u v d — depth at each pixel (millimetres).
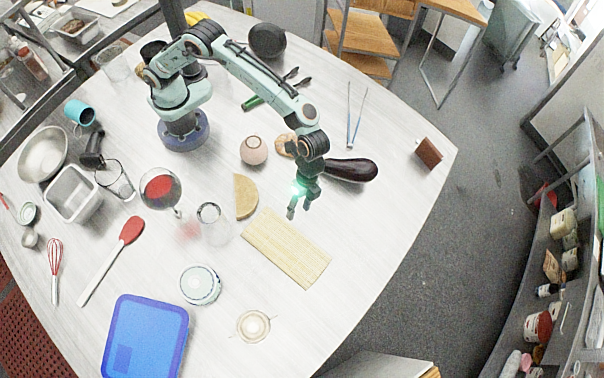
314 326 744
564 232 794
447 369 1206
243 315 730
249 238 838
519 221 1265
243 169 914
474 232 1382
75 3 1470
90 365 835
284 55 1022
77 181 1005
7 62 1517
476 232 1377
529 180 1291
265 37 928
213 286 768
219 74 1047
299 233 814
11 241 1029
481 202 1412
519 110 1442
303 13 1383
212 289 766
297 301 773
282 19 1441
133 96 1099
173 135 942
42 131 1065
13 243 1024
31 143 1075
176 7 577
